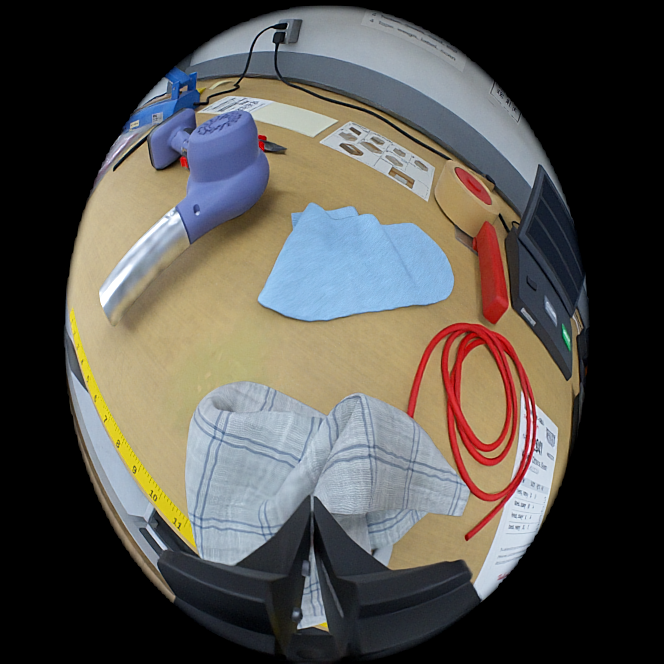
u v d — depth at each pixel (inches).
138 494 29.04
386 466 5.37
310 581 4.77
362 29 13.59
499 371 9.03
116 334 6.56
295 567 2.45
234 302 8.05
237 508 5.46
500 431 7.83
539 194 9.22
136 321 6.98
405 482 6.06
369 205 11.62
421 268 10.14
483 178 13.52
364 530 5.37
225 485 5.35
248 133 6.80
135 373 6.27
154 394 6.22
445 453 7.18
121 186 10.02
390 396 7.70
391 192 12.64
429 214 12.57
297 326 8.12
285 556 2.42
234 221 9.61
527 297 10.45
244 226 9.57
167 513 4.88
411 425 6.51
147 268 6.24
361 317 8.72
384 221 11.30
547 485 6.81
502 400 8.45
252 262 8.86
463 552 5.68
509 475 7.06
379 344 8.41
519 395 8.75
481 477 6.95
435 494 6.33
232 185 7.35
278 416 5.79
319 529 3.12
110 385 5.79
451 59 11.64
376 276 9.20
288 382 7.30
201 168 6.69
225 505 5.33
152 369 6.50
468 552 5.67
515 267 11.46
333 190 11.61
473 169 19.36
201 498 4.90
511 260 12.20
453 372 8.25
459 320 9.66
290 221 10.10
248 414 5.48
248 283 8.45
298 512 3.59
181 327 7.30
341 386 7.55
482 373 8.78
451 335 8.90
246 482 5.65
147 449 5.48
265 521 4.96
